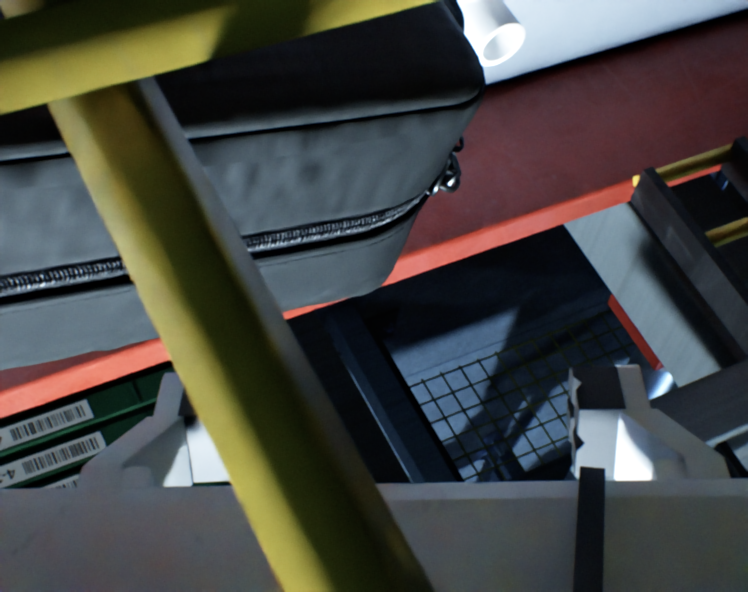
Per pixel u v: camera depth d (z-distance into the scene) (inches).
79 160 2.37
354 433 69.39
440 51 17.44
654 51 32.36
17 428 41.67
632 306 38.62
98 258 15.74
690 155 30.46
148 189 2.27
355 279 19.03
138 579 8.71
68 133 2.40
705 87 31.86
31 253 14.97
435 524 9.04
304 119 16.00
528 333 137.42
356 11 2.39
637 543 8.83
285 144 15.94
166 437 10.57
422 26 17.55
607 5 30.41
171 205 2.23
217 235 2.26
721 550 8.75
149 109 2.40
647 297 37.78
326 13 2.36
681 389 32.07
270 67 16.01
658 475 9.83
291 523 1.97
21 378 24.78
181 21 2.26
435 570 8.69
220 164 15.55
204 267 2.17
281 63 16.12
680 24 32.53
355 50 16.76
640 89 31.52
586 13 30.27
